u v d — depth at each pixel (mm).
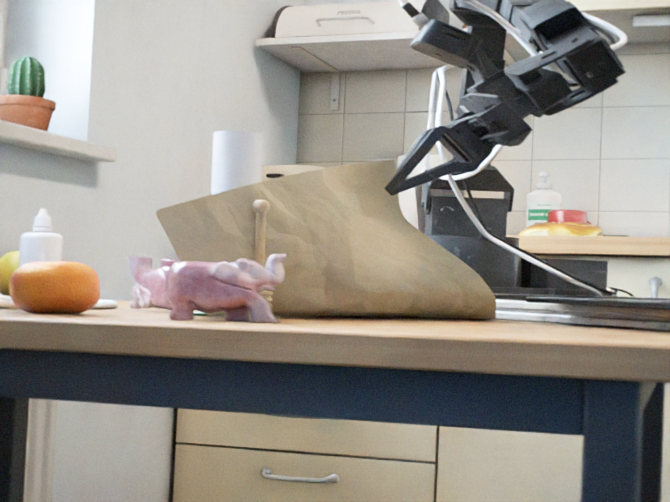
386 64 2517
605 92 2418
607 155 2410
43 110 1641
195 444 2044
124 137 1854
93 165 1763
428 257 850
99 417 1805
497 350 580
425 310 843
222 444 2012
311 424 1960
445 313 855
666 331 745
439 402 629
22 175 1580
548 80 869
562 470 1819
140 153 1909
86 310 774
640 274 1796
